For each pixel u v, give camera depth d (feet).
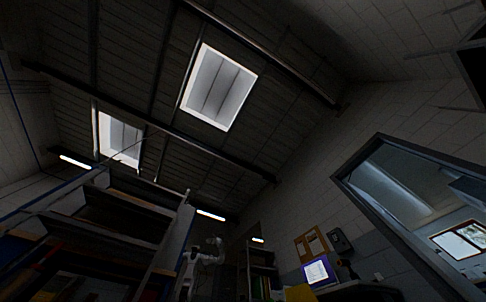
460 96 3.656
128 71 8.541
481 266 9.061
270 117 10.233
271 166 12.455
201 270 11.398
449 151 3.464
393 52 4.571
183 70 8.478
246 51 7.915
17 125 8.107
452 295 2.503
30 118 8.609
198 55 8.082
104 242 3.160
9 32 6.187
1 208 7.878
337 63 7.519
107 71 8.505
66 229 2.751
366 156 6.079
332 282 4.309
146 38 7.499
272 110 9.827
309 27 6.132
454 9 2.537
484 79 2.685
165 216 4.034
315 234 6.273
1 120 7.314
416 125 4.446
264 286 6.193
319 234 6.088
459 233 10.697
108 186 4.483
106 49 7.831
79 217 3.591
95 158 11.858
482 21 2.075
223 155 11.069
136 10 6.870
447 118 3.755
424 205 10.808
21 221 2.168
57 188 3.803
